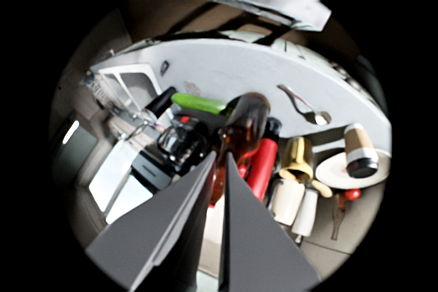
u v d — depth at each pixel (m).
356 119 0.117
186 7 0.557
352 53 0.300
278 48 0.319
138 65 0.286
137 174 0.330
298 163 0.200
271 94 0.201
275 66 0.151
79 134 0.581
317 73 0.118
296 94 0.166
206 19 0.639
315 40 0.424
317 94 0.144
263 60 0.153
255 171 0.183
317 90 0.139
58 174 0.388
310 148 0.216
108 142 0.859
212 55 0.186
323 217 0.362
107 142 0.847
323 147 0.221
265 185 0.174
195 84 0.276
